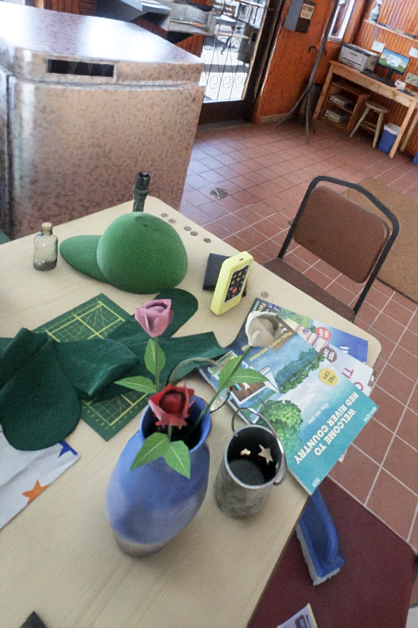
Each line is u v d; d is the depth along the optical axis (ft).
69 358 2.124
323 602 2.356
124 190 5.295
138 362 2.236
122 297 2.612
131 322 2.454
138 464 1.130
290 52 13.525
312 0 13.126
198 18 8.128
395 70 15.798
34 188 4.370
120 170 5.081
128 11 6.987
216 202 8.633
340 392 2.476
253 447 1.950
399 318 7.313
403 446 5.094
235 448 1.914
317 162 12.642
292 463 2.009
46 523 1.572
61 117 4.189
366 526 2.767
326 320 3.078
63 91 4.073
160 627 1.444
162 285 2.746
